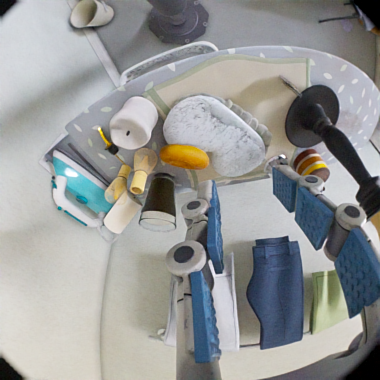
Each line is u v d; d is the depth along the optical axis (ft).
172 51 1.776
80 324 0.994
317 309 0.589
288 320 0.665
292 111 0.689
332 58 0.324
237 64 0.551
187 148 0.797
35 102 0.958
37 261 0.877
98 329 1.186
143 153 1.096
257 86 0.634
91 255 1.627
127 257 1.837
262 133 0.839
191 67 0.592
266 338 0.646
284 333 0.607
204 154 0.846
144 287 1.512
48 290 0.858
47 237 1.087
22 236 0.794
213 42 2.080
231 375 0.575
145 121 0.647
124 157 1.131
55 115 1.293
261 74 0.571
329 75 0.424
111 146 0.938
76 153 1.099
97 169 1.302
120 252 1.918
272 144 0.953
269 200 1.663
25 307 0.491
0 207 0.605
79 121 0.824
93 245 1.711
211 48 1.712
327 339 0.400
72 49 1.281
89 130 0.897
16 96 0.670
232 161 0.971
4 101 0.531
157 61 2.343
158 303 1.348
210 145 0.894
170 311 1.062
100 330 1.196
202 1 1.274
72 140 0.993
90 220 1.280
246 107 0.752
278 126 0.823
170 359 0.859
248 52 0.487
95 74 1.957
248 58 0.513
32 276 0.751
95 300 1.400
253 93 0.673
